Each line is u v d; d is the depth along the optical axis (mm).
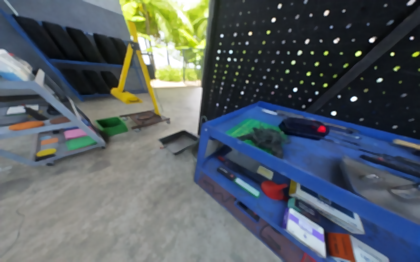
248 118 470
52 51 1510
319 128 319
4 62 538
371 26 356
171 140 1322
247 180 526
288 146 313
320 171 238
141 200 719
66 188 733
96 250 514
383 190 205
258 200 447
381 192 200
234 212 648
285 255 514
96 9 1847
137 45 1016
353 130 434
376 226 410
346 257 294
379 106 430
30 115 738
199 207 721
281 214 410
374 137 437
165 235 585
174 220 646
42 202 652
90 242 534
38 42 1388
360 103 457
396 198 192
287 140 320
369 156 289
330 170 244
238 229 642
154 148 1170
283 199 459
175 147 1217
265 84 648
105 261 489
